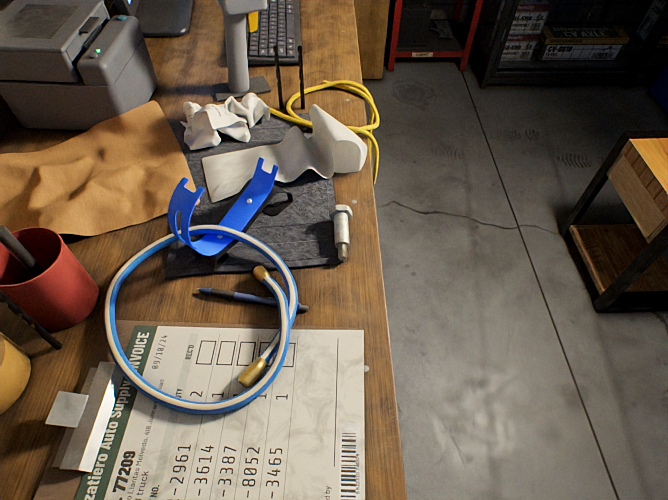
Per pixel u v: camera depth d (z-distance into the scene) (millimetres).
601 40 2361
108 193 652
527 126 2252
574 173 2038
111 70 674
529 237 1800
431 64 2610
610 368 1459
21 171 666
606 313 1586
